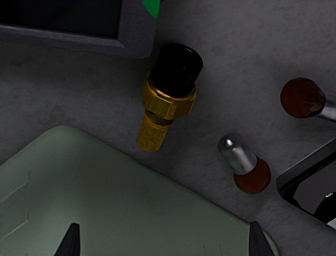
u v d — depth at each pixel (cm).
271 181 50.3
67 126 41.4
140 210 42.0
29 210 38.5
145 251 40.4
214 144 46.3
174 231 43.6
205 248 45.3
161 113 39.6
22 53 38.1
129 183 42.5
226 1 38.4
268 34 40.6
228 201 51.0
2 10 33.3
